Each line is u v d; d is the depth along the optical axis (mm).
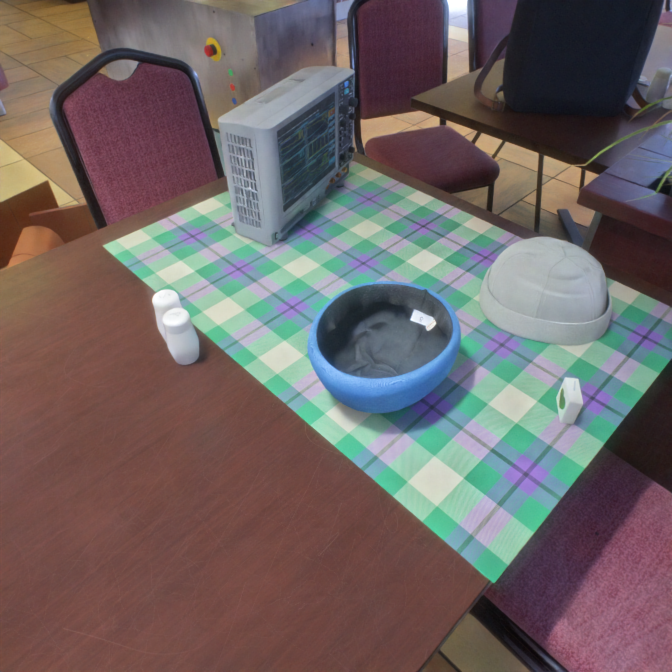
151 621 562
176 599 577
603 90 1417
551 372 804
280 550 615
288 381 795
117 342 858
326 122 1028
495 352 835
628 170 1028
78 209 2108
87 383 797
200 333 871
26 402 772
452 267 990
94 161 1353
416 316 796
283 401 769
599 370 807
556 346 843
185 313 777
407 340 826
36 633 554
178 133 1454
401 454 704
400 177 1236
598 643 795
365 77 1966
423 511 647
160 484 676
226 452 709
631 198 955
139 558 609
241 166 944
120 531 632
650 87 1516
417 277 970
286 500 659
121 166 1395
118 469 692
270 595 580
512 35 1408
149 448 714
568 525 919
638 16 1313
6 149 3030
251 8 1881
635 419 1186
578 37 1350
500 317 859
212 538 625
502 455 702
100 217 1425
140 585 588
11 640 550
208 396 777
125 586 587
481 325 879
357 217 1114
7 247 2224
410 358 811
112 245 1048
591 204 985
